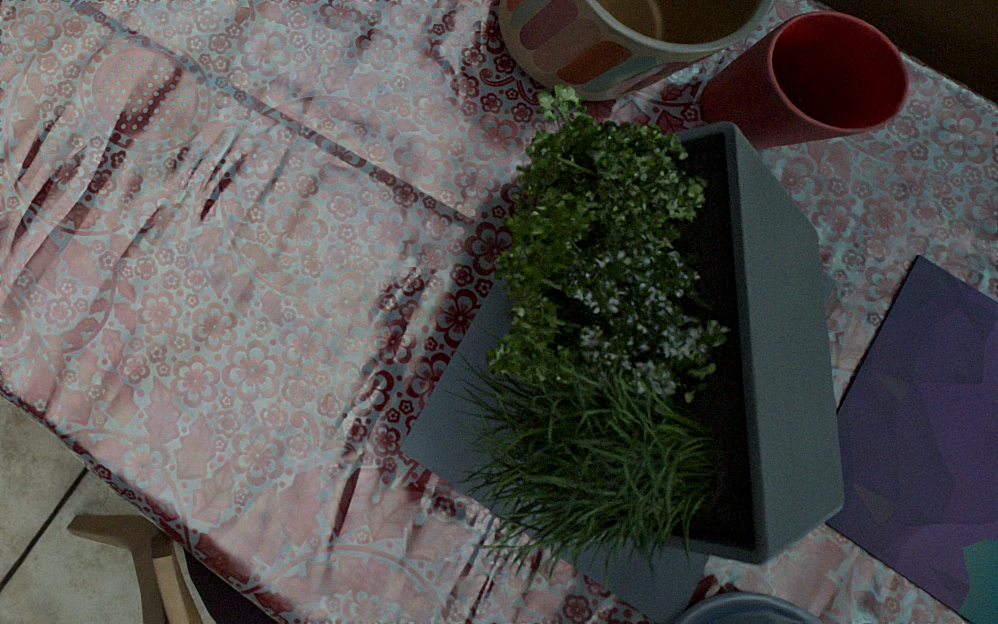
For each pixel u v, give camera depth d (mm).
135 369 698
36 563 1347
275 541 653
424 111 754
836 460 598
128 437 681
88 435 680
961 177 727
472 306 706
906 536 648
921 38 831
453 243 721
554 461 579
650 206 603
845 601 639
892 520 651
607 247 598
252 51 774
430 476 670
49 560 1348
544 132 618
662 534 492
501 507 662
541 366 565
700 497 543
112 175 744
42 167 748
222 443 680
